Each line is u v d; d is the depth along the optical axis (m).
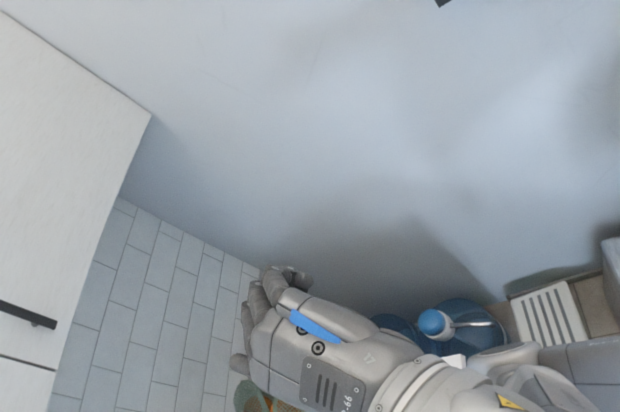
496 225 0.861
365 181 0.749
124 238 0.817
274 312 0.208
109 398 0.641
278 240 0.977
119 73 0.544
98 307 0.704
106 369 0.663
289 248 1.011
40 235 0.394
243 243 1.002
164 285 0.856
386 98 0.569
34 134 0.427
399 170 0.714
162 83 0.563
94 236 0.454
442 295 1.267
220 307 0.964
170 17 0.463
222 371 0.885
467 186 0.740
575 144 0.604
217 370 0.875
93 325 0.680
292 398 0.195
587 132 0.575
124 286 0.772
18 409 0.305
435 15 0.440
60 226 0.419
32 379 0.327
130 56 0.517
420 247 0.971
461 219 0.847
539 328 0.991
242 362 0.261
